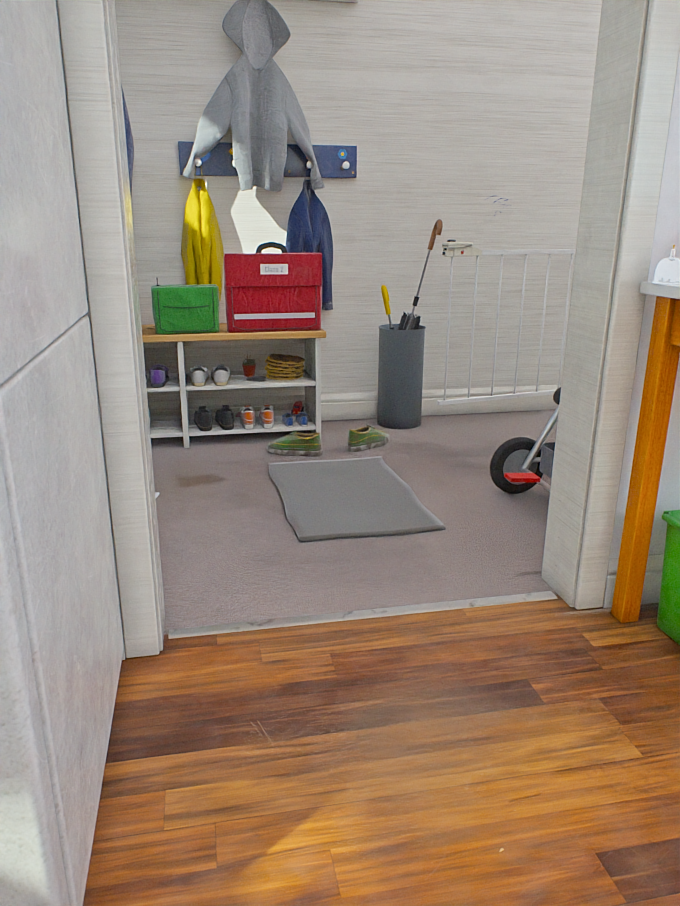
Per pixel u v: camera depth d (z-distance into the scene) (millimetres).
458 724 1209
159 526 2002
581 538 1530
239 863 944
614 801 1048
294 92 2690
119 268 1163
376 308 3011
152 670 1353
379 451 2677
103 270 1160
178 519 2050
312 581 1694
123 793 1059
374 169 2834
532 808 1035
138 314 1299
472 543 1901
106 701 1110
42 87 888
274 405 3040
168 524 2015
